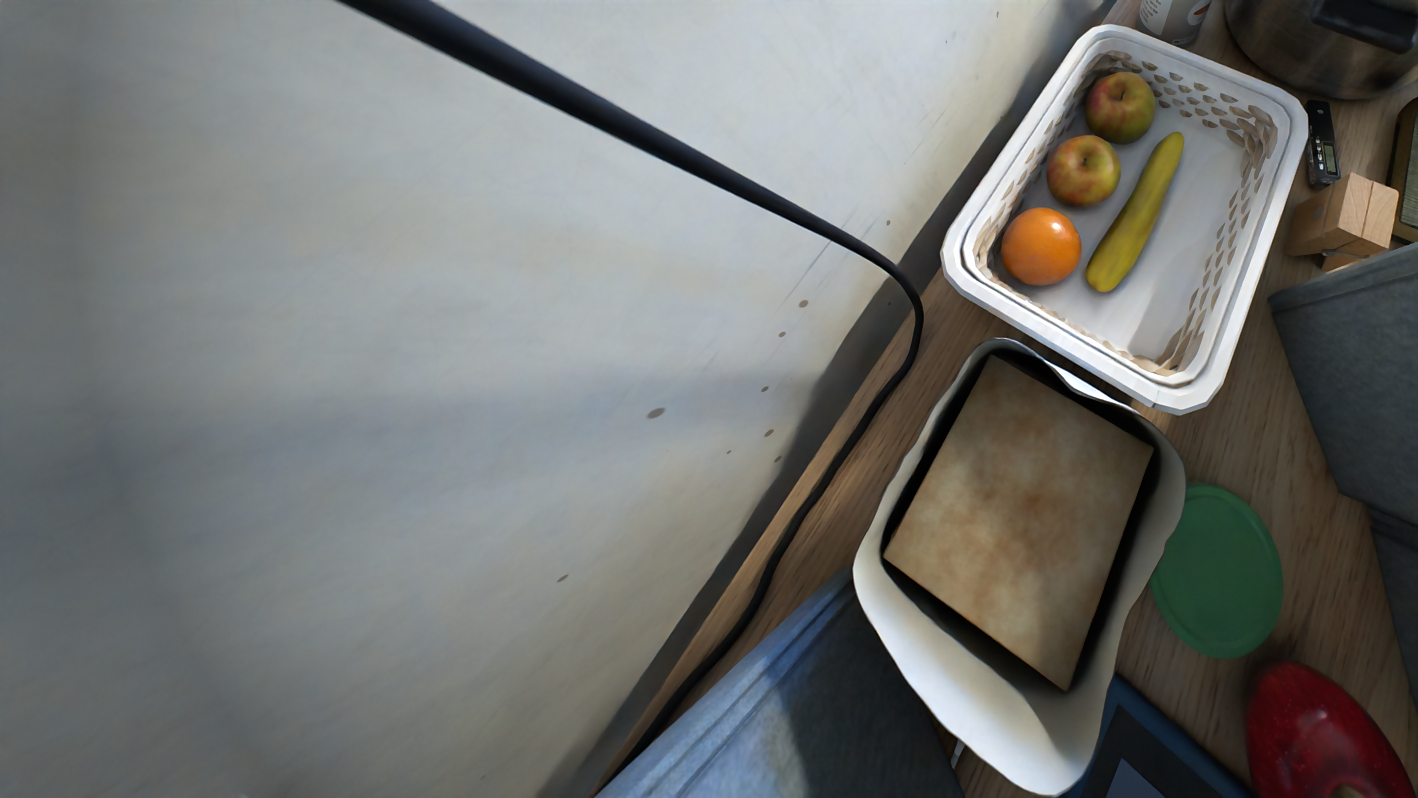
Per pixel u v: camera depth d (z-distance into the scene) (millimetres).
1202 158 428
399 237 108
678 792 144
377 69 94
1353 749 207
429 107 103
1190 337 327
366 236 104
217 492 101
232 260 89
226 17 78
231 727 122
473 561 162
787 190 220
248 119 84
